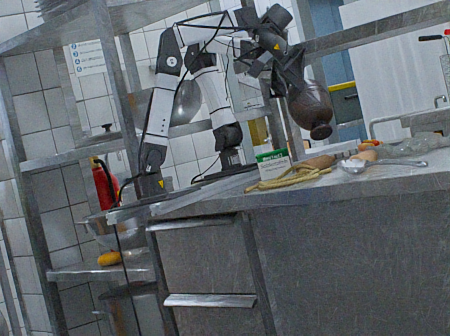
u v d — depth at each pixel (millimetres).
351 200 2694
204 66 3633
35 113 4348
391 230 2606
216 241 3217
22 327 5782
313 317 2957
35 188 4322
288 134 3779
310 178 3020
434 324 2554
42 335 4442
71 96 4436
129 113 3521
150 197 3079
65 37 4137
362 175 2766
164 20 6407
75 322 4363
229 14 3163
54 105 4395
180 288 3438
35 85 4359
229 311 3241
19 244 4431
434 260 2510
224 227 3168
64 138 4407
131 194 5823
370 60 6759
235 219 3079
